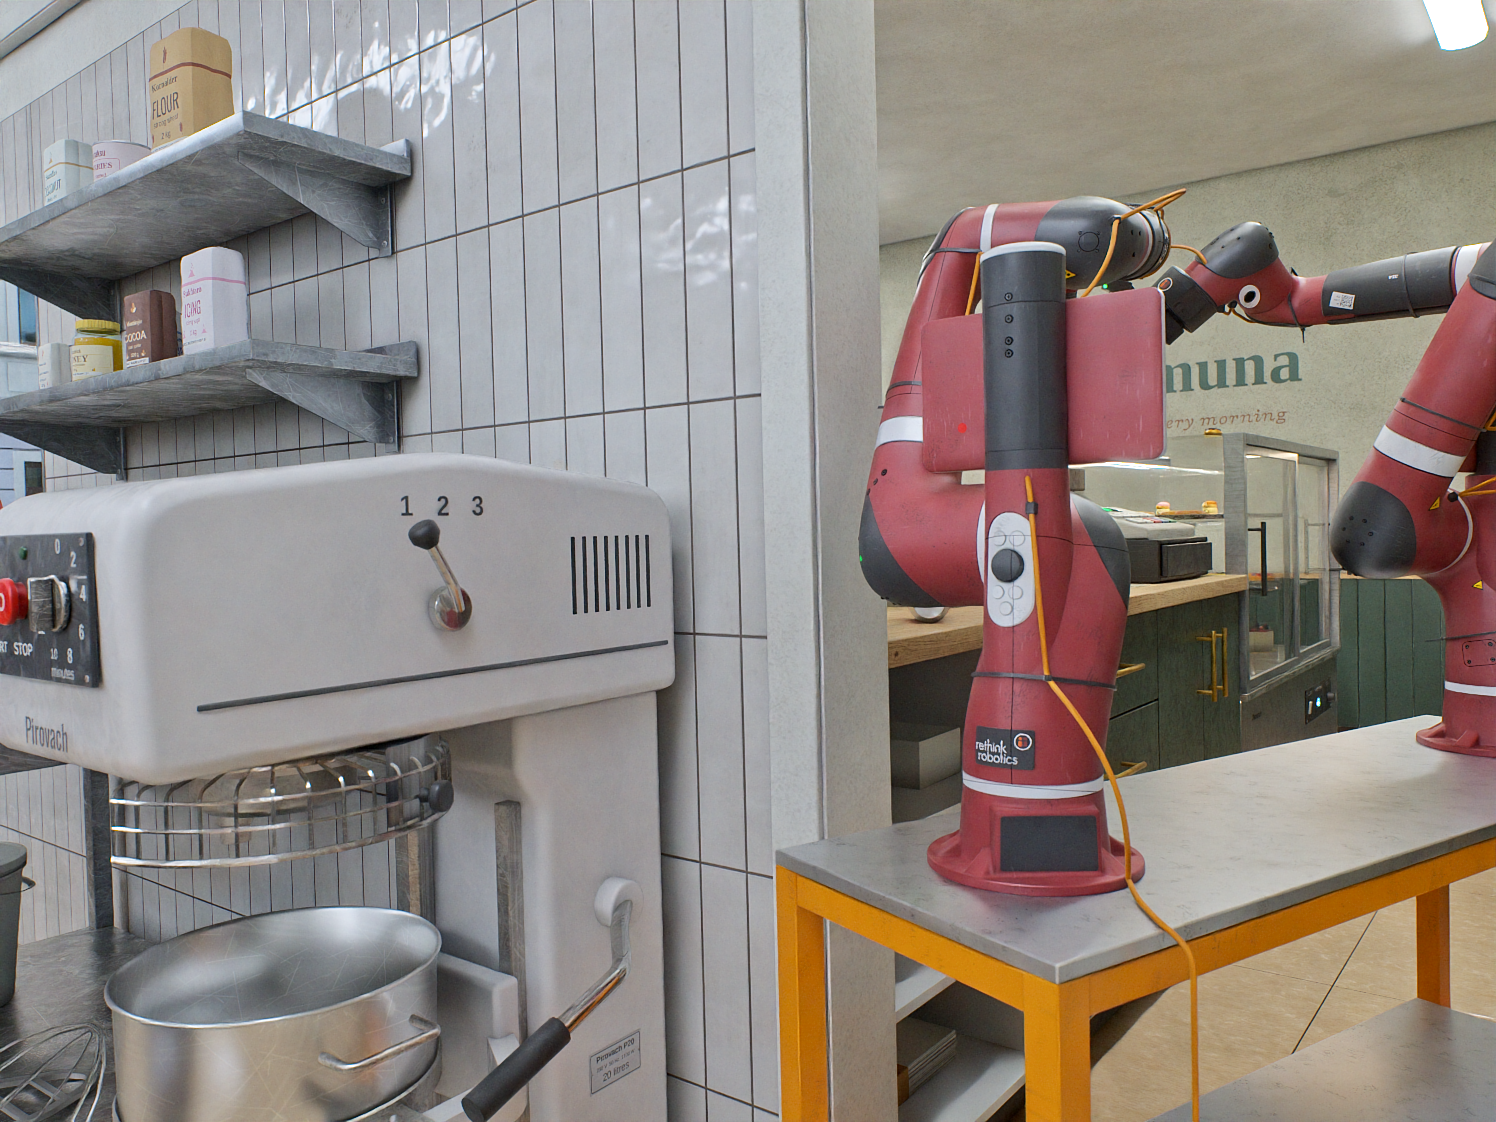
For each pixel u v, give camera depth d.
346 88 1.912
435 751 1.187
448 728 1.169
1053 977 0.866
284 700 1.014
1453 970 2.628
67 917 2.751
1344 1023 2.368
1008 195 5.749
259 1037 1.034
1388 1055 1.560
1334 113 4.691
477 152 1.708
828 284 1.364
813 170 1.340
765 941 1.419
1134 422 1.060
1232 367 5.518
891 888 1.054
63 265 2.304
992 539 1.096
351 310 1.925
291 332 2.043
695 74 1.440
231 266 1.824
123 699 0.920
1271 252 1.706
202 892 2.324
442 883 1.418
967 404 1.167
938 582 1.209
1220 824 1.246
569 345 1.600
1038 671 1.063
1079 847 1.046
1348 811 1.287
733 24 1.400
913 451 1.278
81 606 0.935
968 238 1.350
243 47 2.111
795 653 1.360
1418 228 5.017
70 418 2.255
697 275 1.450
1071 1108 0.872
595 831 1.363
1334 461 3.984
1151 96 4.452
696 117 1.442
